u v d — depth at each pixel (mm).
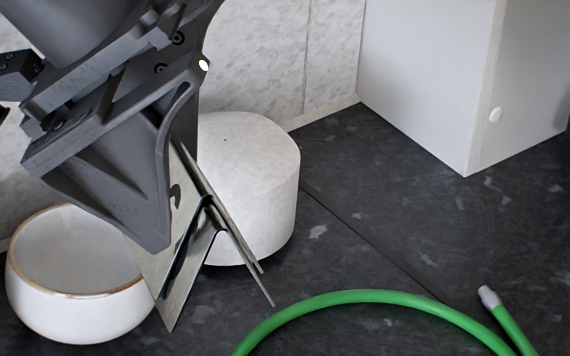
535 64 1154
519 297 1076
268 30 1138
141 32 705
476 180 1174
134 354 1010
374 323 1046
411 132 1206
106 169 740
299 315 1042
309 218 1127
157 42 704
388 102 1215
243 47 1131
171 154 793
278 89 1181
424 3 1140
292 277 1077
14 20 725
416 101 1188
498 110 1151
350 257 1097
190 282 764
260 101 1175
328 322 1044
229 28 1111
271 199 1048
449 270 1093
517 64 1139
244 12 1112
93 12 716
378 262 1095
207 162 1052
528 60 1145
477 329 1036
